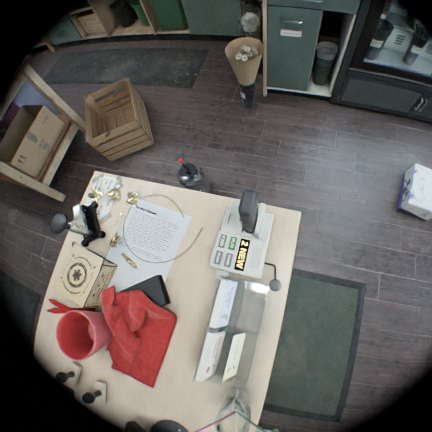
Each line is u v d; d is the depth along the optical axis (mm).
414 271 1284
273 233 539
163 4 1858
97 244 574
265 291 497
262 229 527
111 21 2209
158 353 470
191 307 500
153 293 490
